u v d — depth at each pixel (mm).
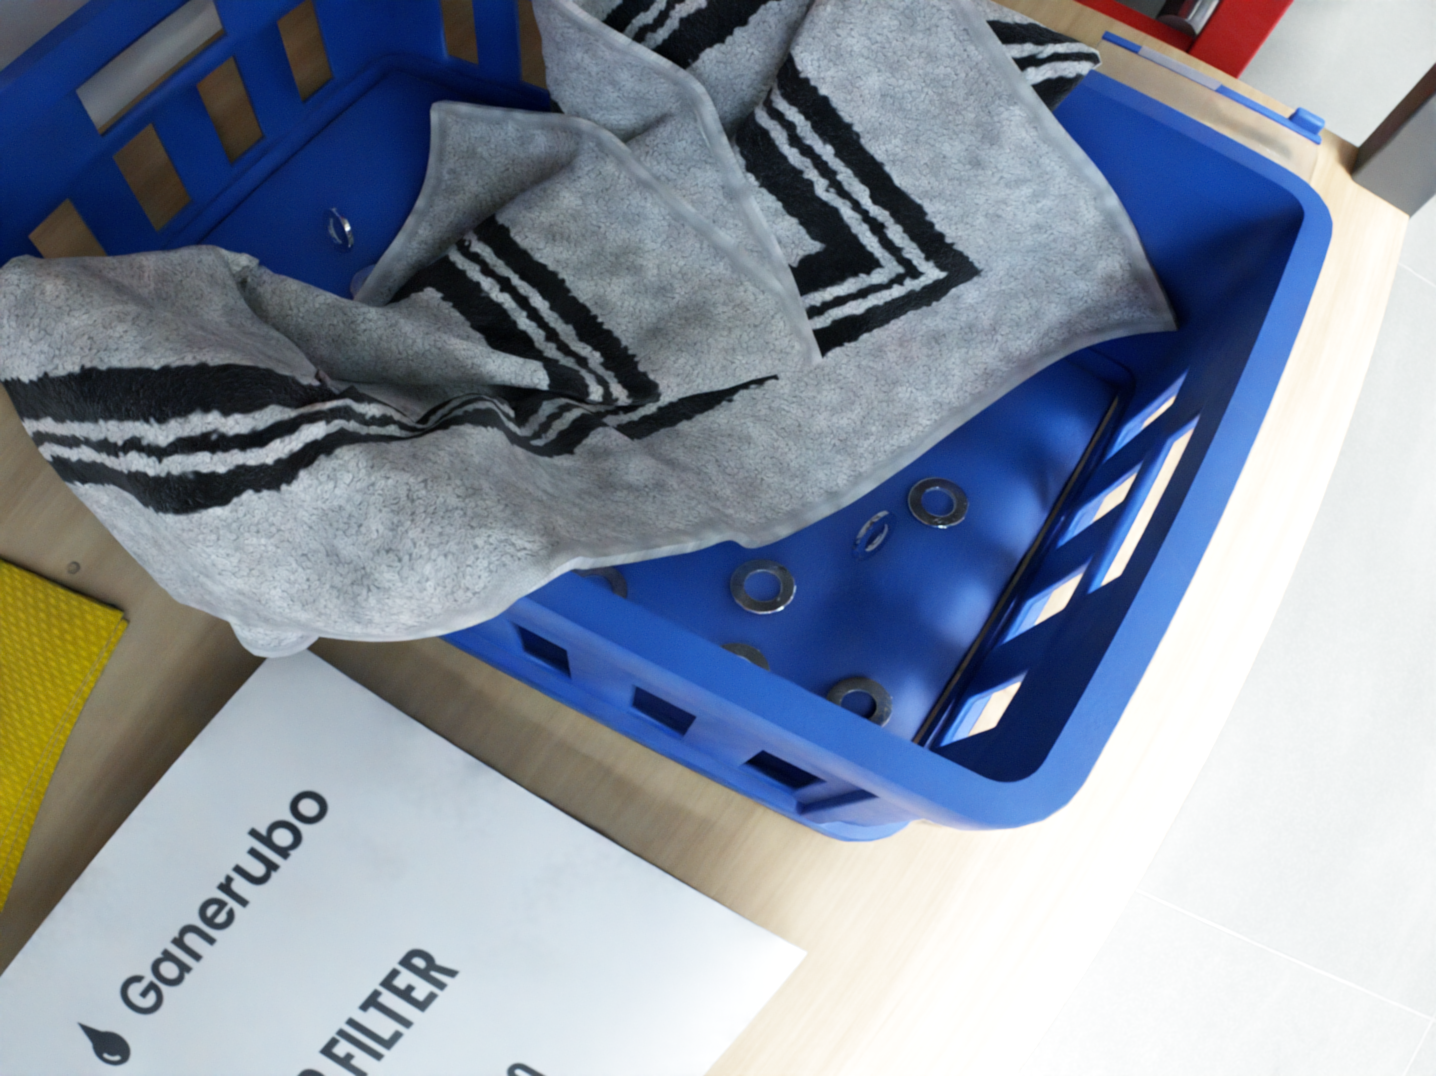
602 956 342
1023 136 342
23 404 279
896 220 383
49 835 380
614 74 384
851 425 435
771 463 415
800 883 398
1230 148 324
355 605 266
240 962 331
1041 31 324
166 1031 319
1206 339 376
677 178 394
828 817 352
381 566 256
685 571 425
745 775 388
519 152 444
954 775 248
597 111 408
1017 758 273
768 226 399
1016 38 323
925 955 391
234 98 509
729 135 396
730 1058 373
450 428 290
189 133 413
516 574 252
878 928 394
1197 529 274
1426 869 608
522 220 423
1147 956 582
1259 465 474
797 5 345
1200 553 271
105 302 264
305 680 367
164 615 416
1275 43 867
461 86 500
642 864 354
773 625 420
